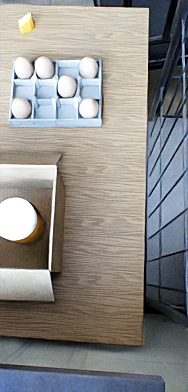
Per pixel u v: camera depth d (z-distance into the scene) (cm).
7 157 53.4
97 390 34.5
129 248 58.1
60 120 62.7
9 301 56.4
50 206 60.2
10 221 49.0
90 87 66.6
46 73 63.8
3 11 73.0
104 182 61.6
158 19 132.5
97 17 71.8
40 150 63.7
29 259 57.7
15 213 49.3
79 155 63.2
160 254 95.0
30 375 35.1
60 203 53.7
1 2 173.9
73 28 71.2
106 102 66.1
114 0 135.7
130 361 49.3
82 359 48.8
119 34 70.4
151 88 157.2
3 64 69.3
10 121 62.9
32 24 70.4
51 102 64.7
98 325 54.9
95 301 55.9
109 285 56.6
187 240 66.3
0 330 55.1
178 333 78.3
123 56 68.9
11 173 52.1
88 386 34.6
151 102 155.2
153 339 68.5
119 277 56.9
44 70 63.1
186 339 70.9
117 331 54.5
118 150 63.2
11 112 63.5
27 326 55.2
